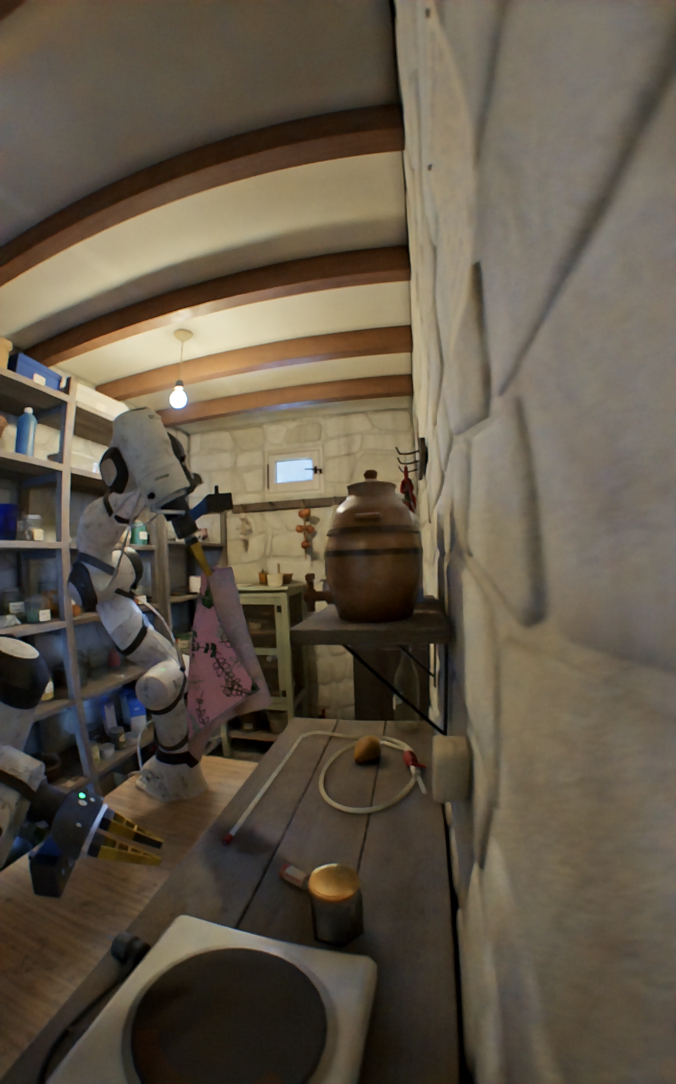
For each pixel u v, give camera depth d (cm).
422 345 101.6
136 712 188.2
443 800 41.0
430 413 96.9
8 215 67.6
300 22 37.2
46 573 160.8
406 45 30.6
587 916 9.8
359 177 79.1
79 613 151.7
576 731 13.8
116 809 84.0
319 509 276.6
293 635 65.0
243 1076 16.8
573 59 6.2
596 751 11.8
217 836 60.6
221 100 52.6
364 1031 22.6
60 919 45.6
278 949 32.2
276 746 99.4
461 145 18.6
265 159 63.7
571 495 15.1
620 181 7.5
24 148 50.5
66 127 49.4
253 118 58.6
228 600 70.9
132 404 222.8
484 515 33.9
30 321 119.0
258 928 40.2
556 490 16.9
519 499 22.9
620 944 7.3
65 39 31.6
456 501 55.3
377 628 62.8
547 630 20.5
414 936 38.3
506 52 10.5
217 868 52.1
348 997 25.9
